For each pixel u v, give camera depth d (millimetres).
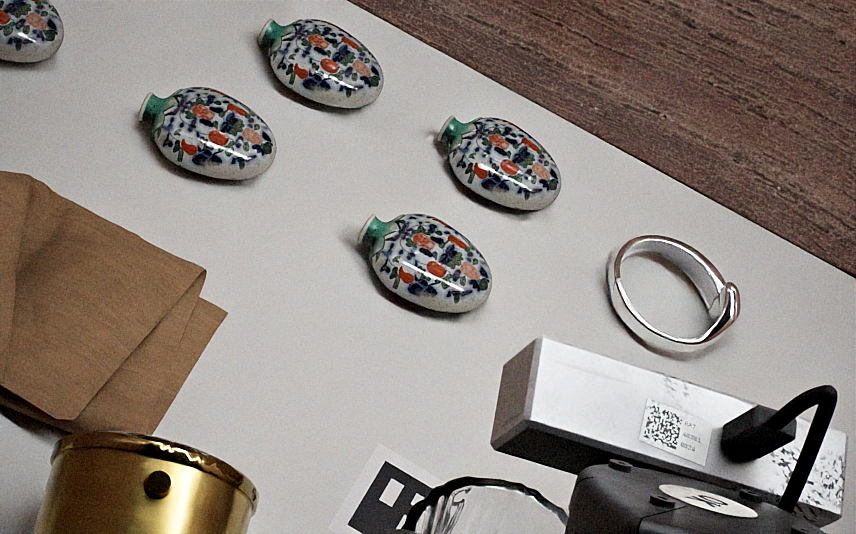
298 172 877
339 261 851
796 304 924
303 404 796
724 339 894
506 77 954
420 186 896
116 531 643
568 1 901
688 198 947
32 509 726
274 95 904
